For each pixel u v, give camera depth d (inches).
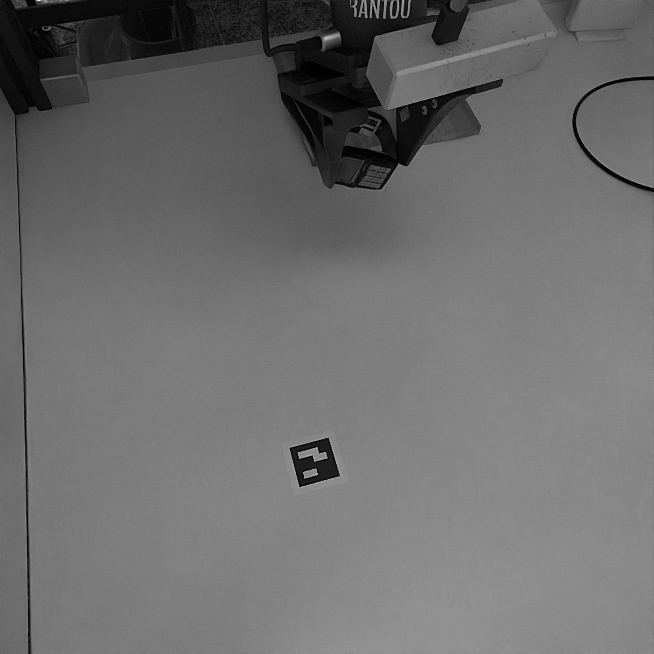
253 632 16.02
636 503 17.81
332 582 16.64
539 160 25.00
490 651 15.83
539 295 21.56
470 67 11.54
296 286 21.71
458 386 19.70
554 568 16.87
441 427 18.97
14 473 17.36
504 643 15.92
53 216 23.33
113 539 17.21
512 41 11.44
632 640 15.99
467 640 15.95
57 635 15.98
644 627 16.15
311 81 14.82
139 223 23.18
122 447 18.59
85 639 15.93
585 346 20.49
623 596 16.53
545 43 11.81
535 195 24.01
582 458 18.49
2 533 15.79
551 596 16.51
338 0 13.63
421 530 17.36
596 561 16.98
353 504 17.73
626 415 19.22
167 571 16.78
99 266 22.12
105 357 20.20
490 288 21.70
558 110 26.55
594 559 17.00
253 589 16.55
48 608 16.31
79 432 18.84
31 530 17.33
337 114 13.14
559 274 22.03
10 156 24.12
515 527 17.43
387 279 21.89
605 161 24.97
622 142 25.53
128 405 19.31
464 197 23.94
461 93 14.63
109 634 15.99
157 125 25.97
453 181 24.38
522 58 11.96
